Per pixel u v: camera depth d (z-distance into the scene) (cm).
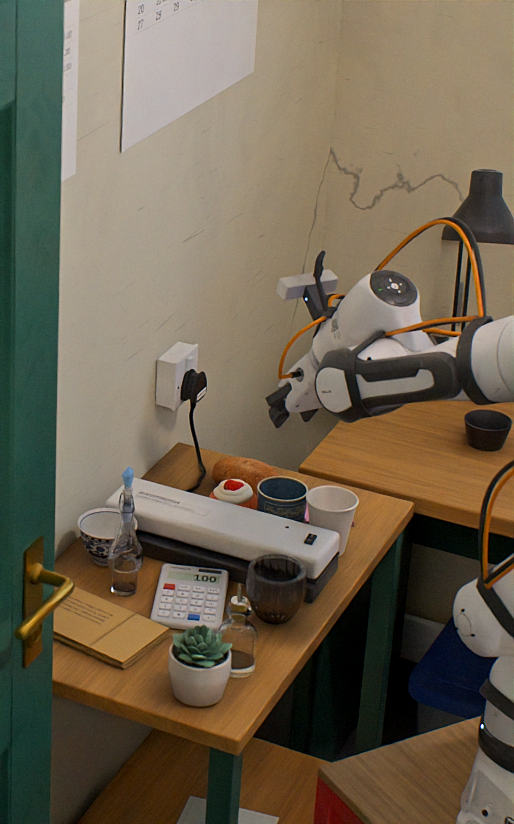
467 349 227.4
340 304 253.5
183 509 276.8
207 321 313.1
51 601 213.0
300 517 278.9
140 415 295.1
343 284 361.6
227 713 241.0
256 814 303.1
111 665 250.7
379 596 298.0
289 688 373.4
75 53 247.2
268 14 308.9
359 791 253.1
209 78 290.8
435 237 348.6
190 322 306.2
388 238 353.4
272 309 342.0
